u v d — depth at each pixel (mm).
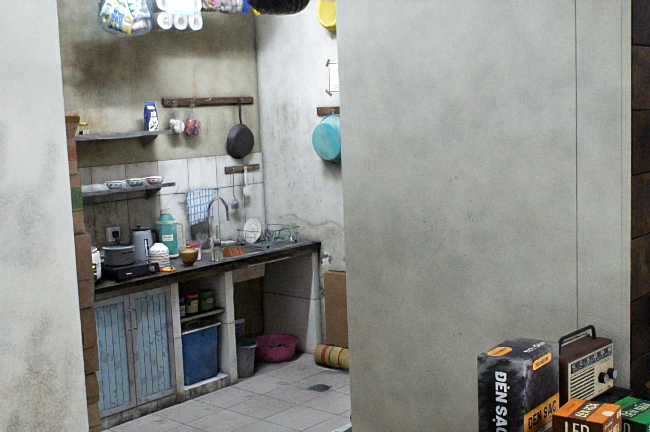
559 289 2190
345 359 5599
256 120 6213
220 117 5955
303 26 5852
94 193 5008
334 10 5656
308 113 5916
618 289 2085
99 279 4902
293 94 5988
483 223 2315
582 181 2114
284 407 5008
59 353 885
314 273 5986
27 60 842
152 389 4992
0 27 819
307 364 5842
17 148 839
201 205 5781
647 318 2152
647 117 2084
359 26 2514
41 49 852
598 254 2109
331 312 5877
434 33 2347
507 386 1733
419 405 2533
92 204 5210
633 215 2049
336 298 5833
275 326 6293
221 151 5977
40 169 858
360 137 2561
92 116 5190
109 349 4755
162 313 5019
